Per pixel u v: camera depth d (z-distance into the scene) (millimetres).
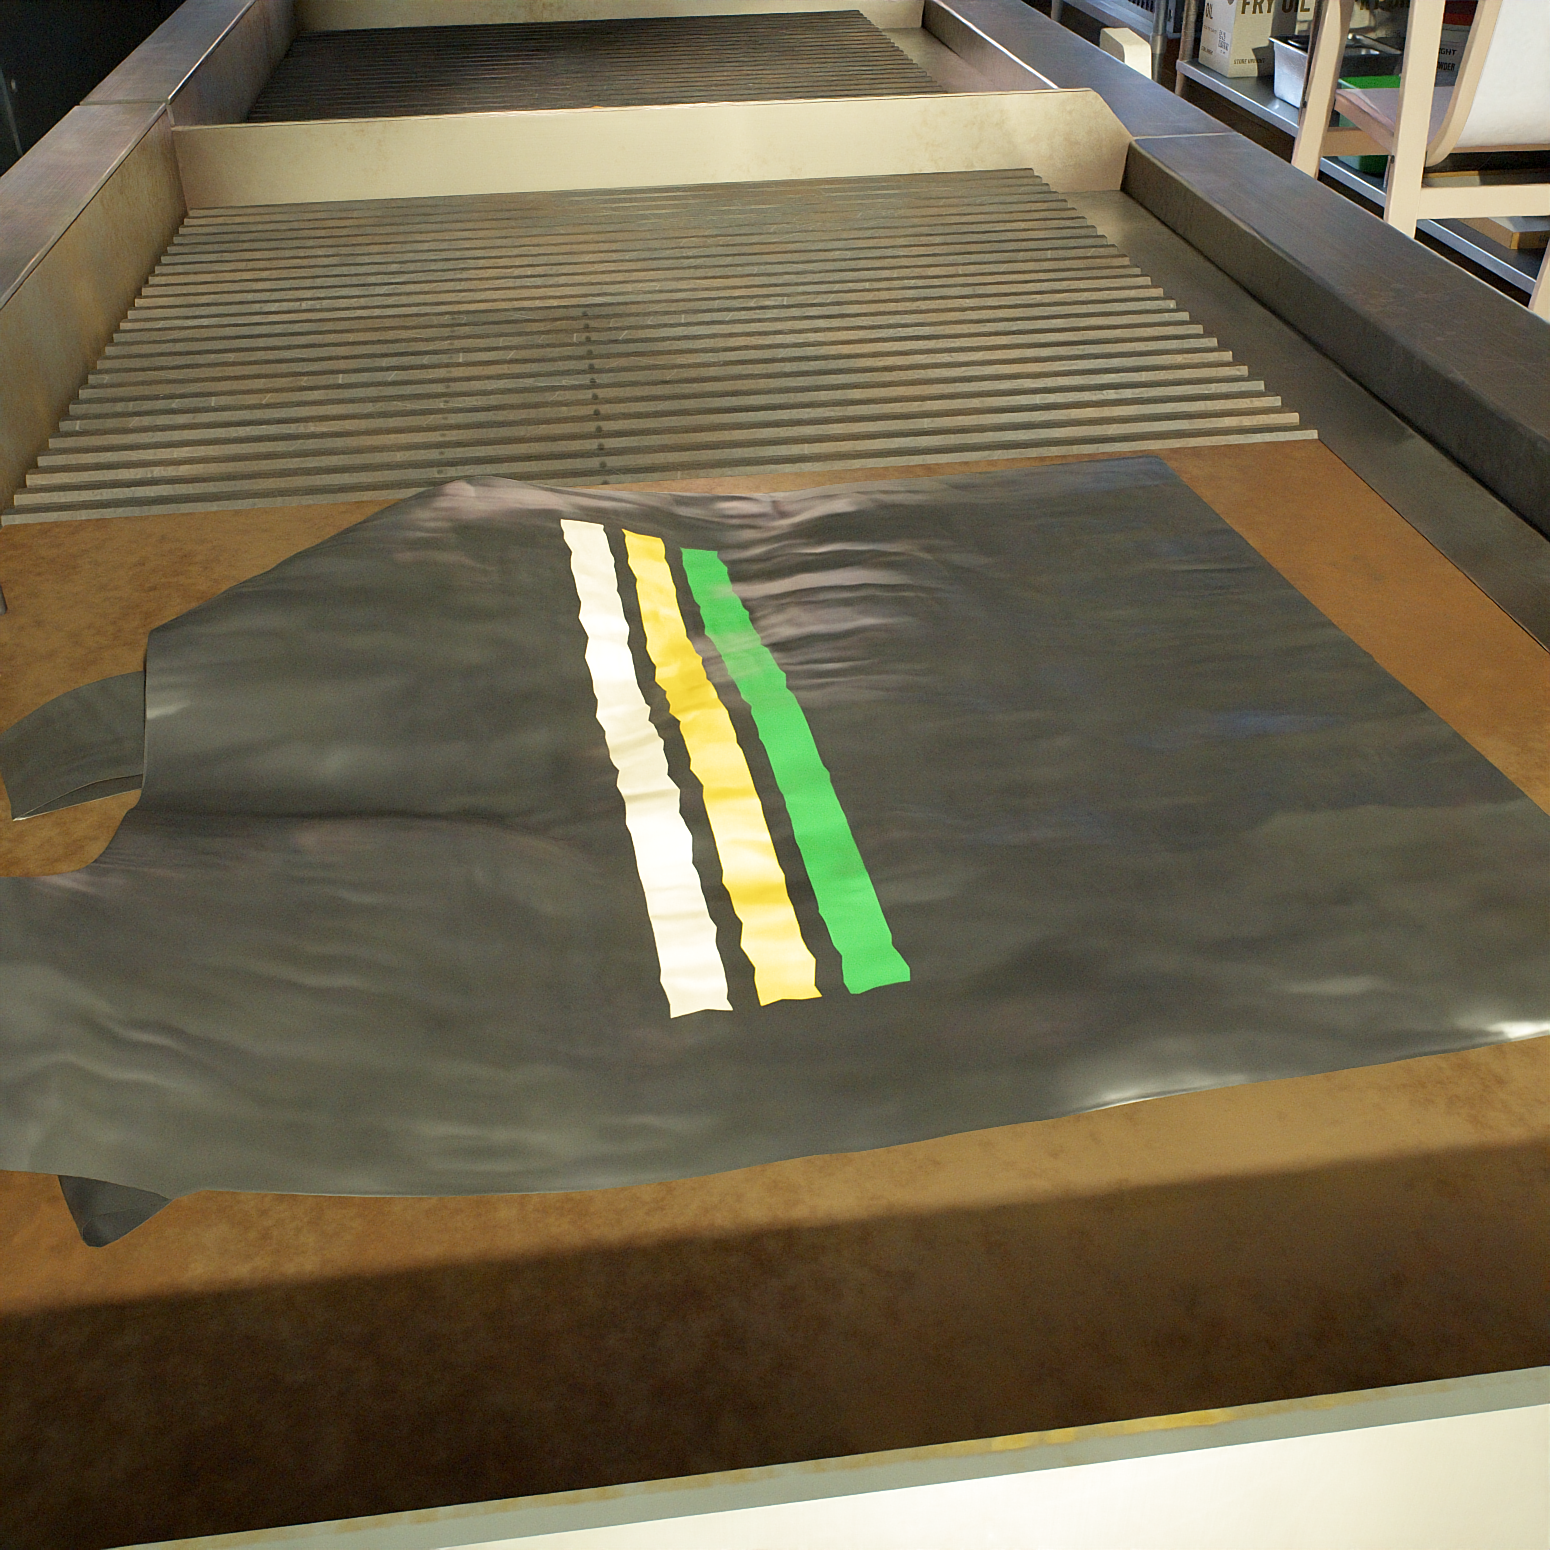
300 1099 334
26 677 513
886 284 841
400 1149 330
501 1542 184
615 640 511
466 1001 365
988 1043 365
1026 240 899
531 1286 315
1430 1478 201
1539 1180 333
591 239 921
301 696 470
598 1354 302
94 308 775
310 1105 333
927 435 668
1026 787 445
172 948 349
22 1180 339
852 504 594
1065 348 755
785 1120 345
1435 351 707
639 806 437
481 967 375
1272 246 846
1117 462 636
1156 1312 308
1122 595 543
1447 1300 309
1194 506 602
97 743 465
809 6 1545
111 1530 274
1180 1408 290
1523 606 577
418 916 382
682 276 862
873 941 395
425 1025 357
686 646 519
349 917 376
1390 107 2295
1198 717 478
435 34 1469
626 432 675
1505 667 506
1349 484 622
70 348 733
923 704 478
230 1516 276
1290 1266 316
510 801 447
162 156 937
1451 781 447
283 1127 327
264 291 842
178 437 684
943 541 571
